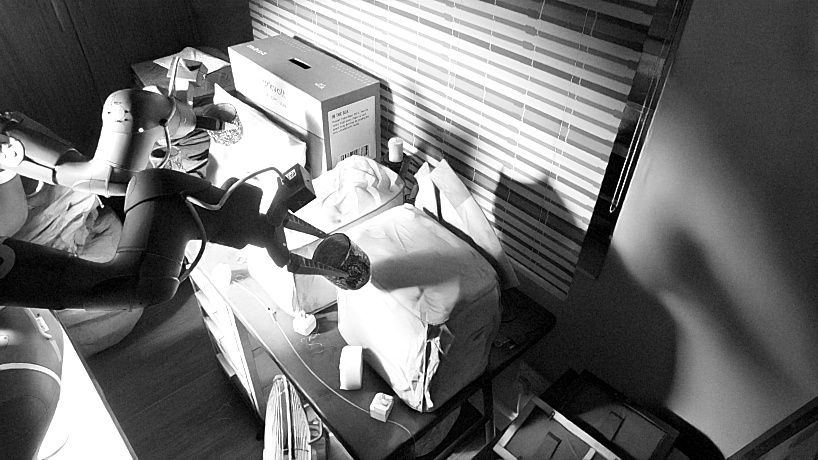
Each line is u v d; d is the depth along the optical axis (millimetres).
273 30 1883
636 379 1315
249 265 1396
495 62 1177
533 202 1259
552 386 1318
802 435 901
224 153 1628
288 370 1194
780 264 940
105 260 1987
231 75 1811
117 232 2096
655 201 1076
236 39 2275
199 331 2213
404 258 1048
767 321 1000
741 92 875
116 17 2301
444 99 1355
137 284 684
